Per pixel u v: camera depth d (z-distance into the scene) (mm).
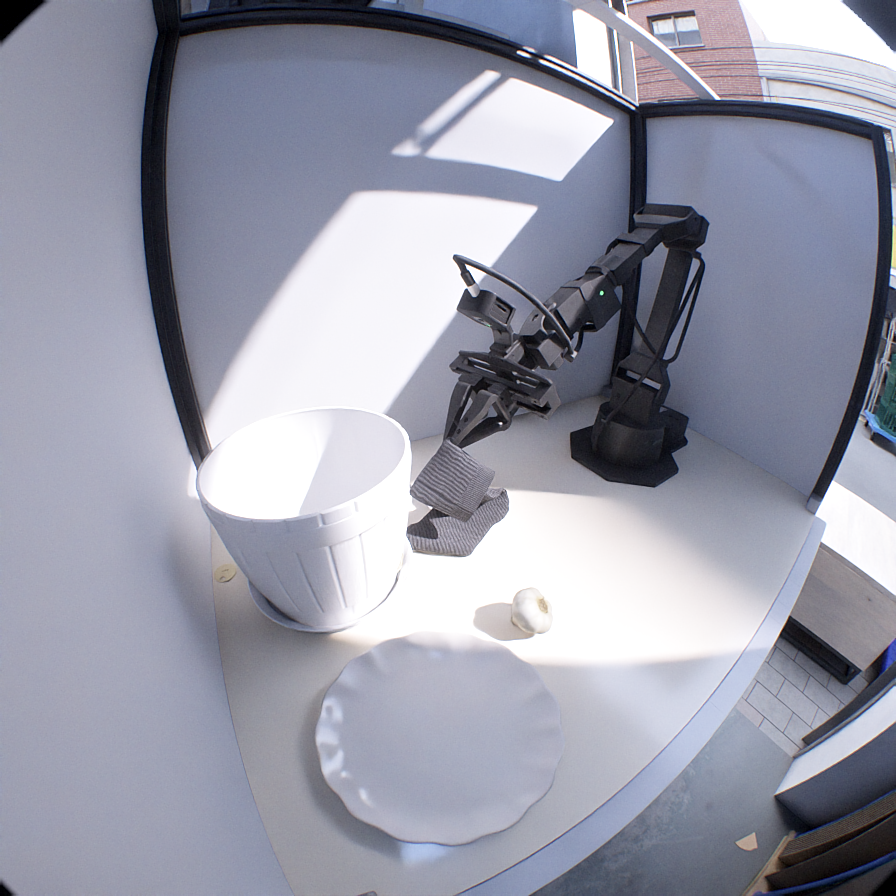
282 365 509
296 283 462
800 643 831
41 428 112
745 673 267
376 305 536
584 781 212
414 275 540
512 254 600
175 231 340
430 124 417
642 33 233
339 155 392
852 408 380
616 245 456
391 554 331
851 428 386
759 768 542
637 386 521
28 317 97
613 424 582
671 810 536
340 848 166
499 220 555
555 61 387
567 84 448
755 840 349
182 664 209
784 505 496
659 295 519
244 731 243
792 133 270
